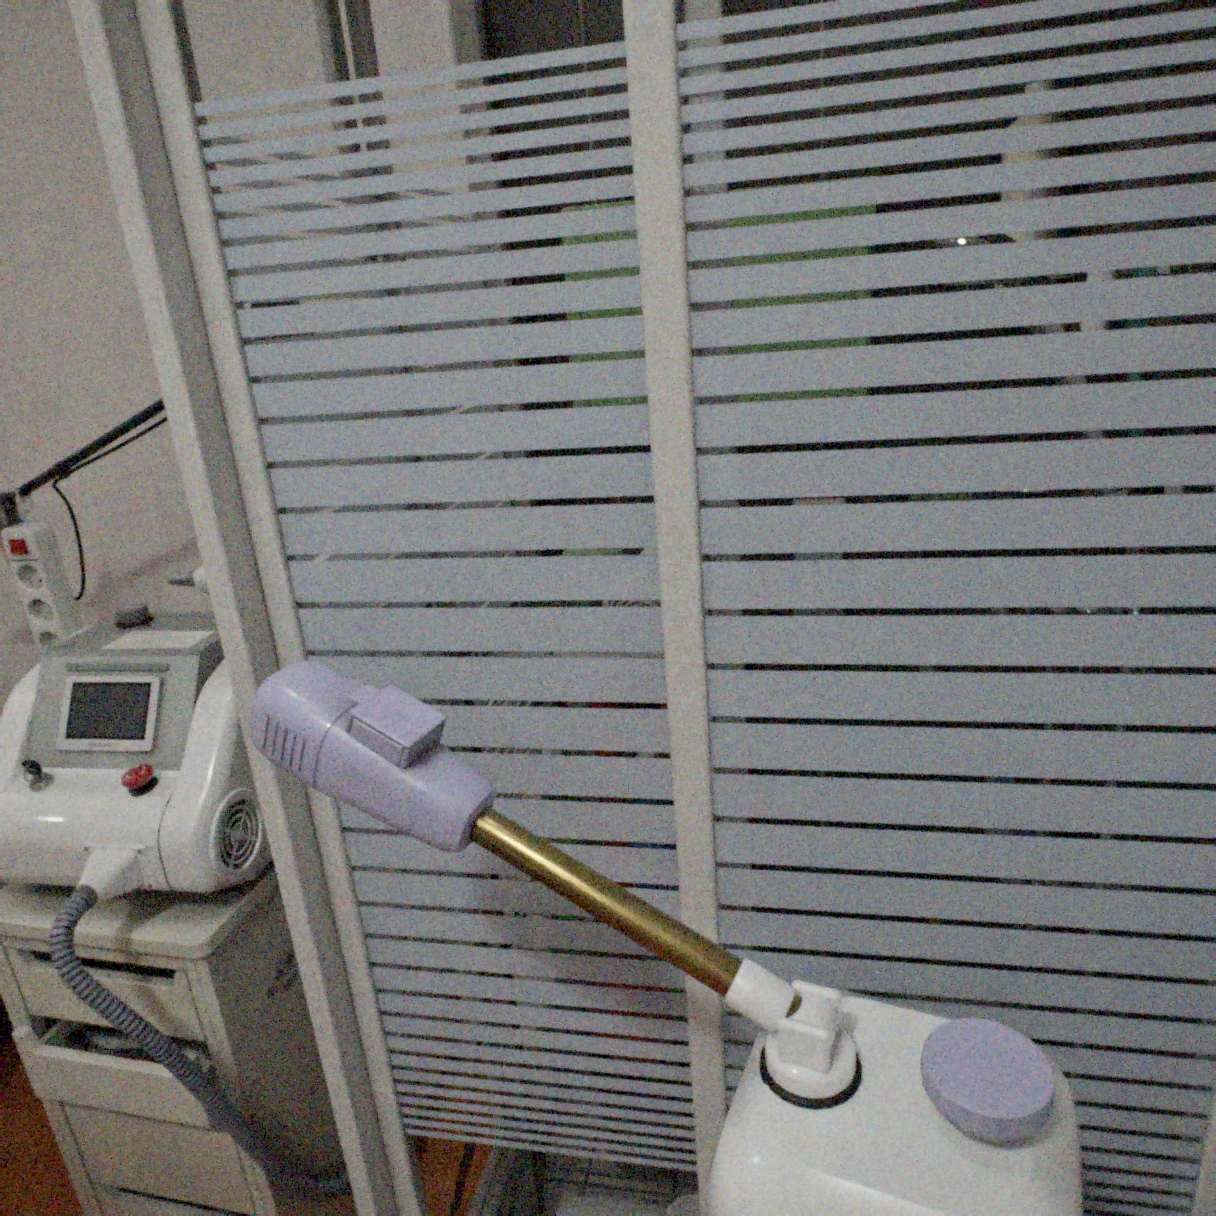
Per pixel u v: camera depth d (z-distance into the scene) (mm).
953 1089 376
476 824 457
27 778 1151
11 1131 1751
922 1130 392
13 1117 1782
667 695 619
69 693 1168
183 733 1132
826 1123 399
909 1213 361
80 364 1481
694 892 668
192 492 690
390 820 464
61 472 1270
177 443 678
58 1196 1611
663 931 431
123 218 626
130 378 1472
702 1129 747
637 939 435
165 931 1100
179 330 588
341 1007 785
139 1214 1311
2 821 1112
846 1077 410
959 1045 397
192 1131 1211
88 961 1259
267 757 484
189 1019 1132
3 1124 1768
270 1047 1209
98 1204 1329
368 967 789
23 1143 1723
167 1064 1022
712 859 656
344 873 754
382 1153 859
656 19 481
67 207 1393
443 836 455
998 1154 379
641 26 484
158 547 1573
